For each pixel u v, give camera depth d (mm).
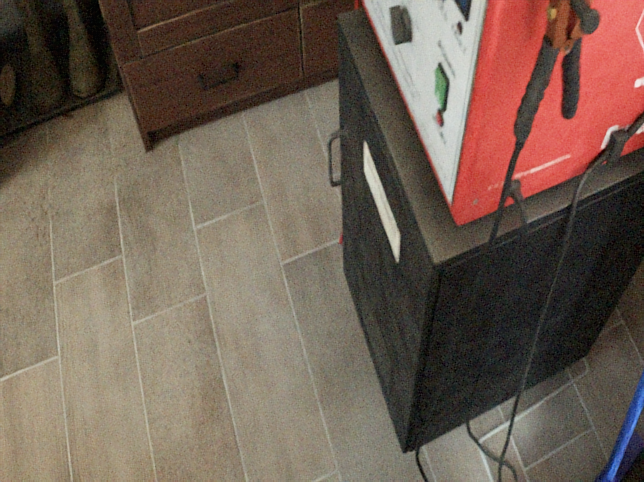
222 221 1530
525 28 561
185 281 1441
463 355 1002
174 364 1341
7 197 1498
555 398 1389
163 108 1513
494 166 697
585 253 950
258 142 1658
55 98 1625
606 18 606
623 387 1414
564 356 1298
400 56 803
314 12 1542
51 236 1459
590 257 972
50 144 1593
